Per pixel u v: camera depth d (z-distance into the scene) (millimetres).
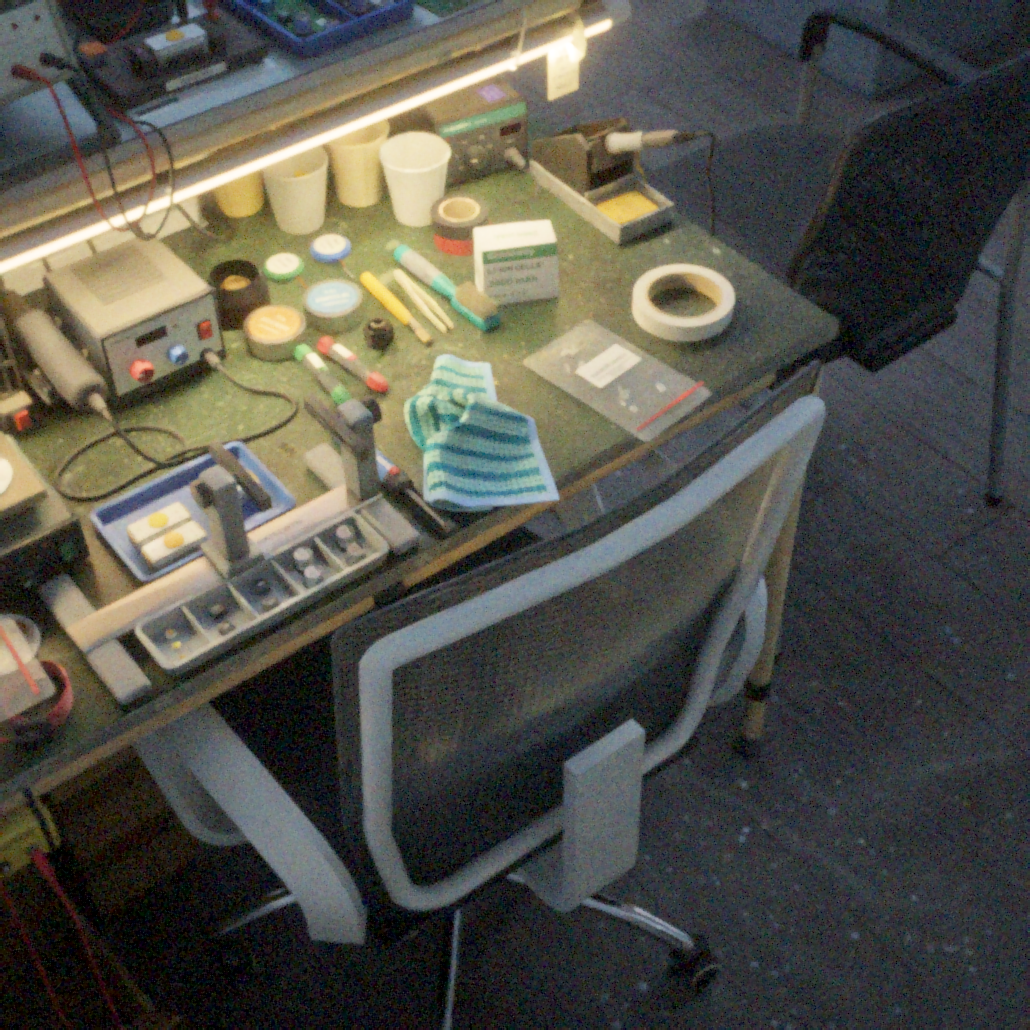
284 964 1914
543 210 1747
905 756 2123
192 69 1382
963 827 2042
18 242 1348
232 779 1353
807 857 2012
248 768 1345
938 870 1996
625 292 1639
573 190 1737
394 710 1190
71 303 1487
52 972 1905
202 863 2017
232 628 1301
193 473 1441
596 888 1528
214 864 2016
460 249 1682
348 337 1592
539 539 1818
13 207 1309
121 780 1831
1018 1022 1849
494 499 1413
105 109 1363
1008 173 1970
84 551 1363
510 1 1514
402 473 1419
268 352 1558
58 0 1502
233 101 1380
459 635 1101
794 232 2152
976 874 1992
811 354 1618
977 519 2440
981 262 2229
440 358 1536
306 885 1343
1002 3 3432
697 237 1707
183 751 1393
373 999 1880
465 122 1730
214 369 1558
